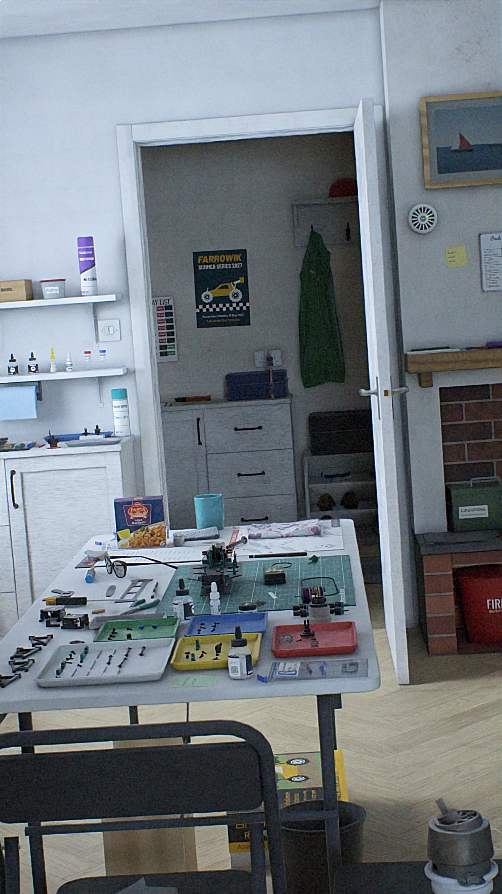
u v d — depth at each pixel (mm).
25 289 6016
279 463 8217
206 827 4096
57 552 5879
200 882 2533
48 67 6096
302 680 2613
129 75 6087
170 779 2237
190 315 8575
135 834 3402
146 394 6206
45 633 3134
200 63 6072
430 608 5746
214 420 8206
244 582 3513
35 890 2827
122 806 2265
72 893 2525
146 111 6100
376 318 5245
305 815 2769
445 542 5719
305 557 3781
